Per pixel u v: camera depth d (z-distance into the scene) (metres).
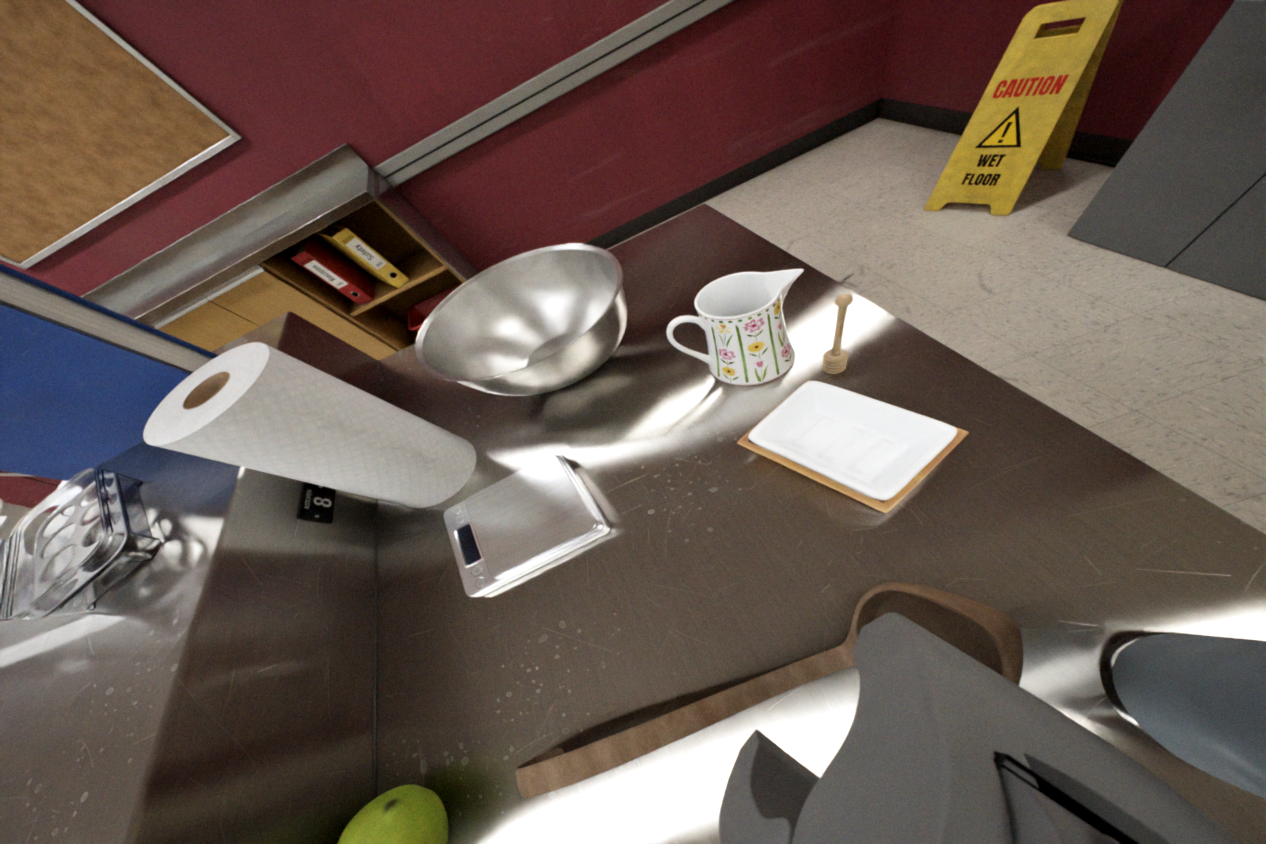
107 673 0.289
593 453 0.428
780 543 0.315
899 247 1.597
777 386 0.395
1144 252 1.213
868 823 0.082
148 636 0.296
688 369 0.448
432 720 0.332
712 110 1.897
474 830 0.280
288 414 0.306
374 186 1.573
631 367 0.481
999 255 1.418
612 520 0.377
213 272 1.582
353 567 0.421
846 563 0.292
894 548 0.287
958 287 1.404
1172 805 0.096
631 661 0.305
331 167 1.662
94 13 1.205
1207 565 0.230
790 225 1.904
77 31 1.216
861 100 2.049
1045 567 0.253
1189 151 1.012
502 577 0.365
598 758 0.236
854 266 1.624
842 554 0.296
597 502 0.393
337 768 0.306
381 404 0.389
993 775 0.081
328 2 1.309
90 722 0.268
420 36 1.431
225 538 0.337
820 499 0.323
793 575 0.299
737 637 0.290
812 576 0.295
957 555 0.272
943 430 0.276
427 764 0.315
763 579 0.305
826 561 0.297
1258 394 0.960
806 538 0.310
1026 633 0.240
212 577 0.313
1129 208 1.180
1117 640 0.226
